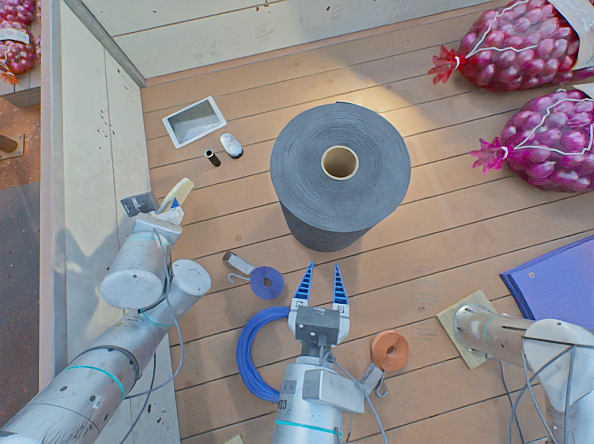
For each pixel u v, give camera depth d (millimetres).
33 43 1909
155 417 652
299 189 496
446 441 718
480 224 876
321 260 853
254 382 732
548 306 754
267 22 958
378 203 490
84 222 589
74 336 494
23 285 1631
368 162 511
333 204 489
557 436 389
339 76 1044
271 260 856
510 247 854
